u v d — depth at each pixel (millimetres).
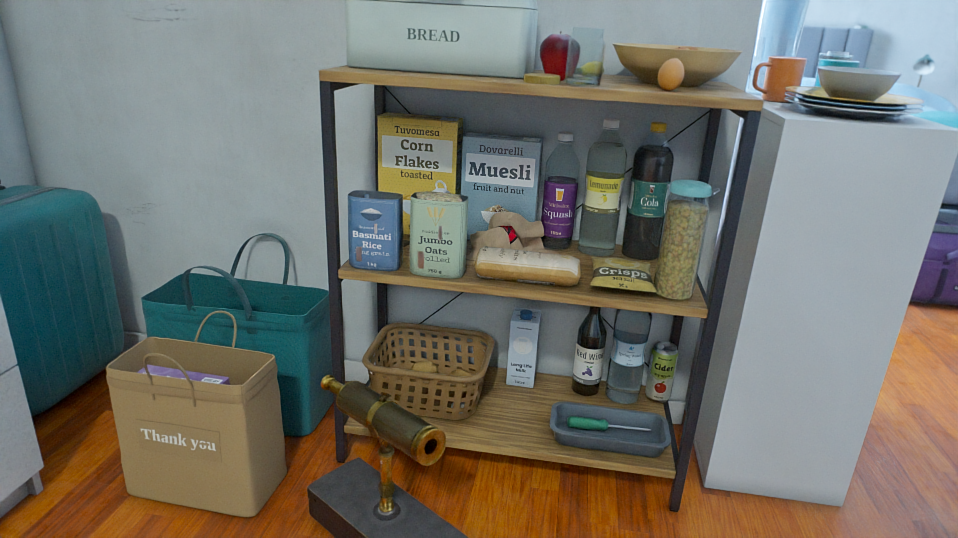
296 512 1363
